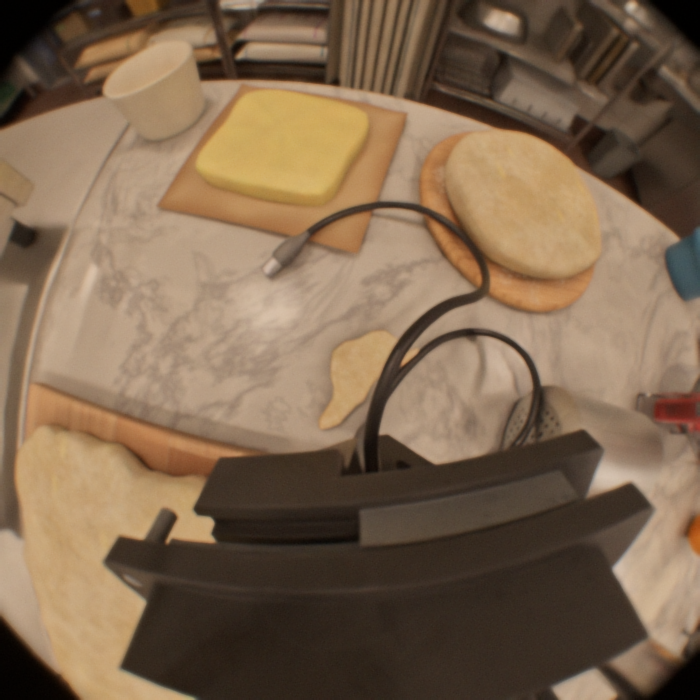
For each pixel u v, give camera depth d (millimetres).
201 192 180
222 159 165
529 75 976
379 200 195
